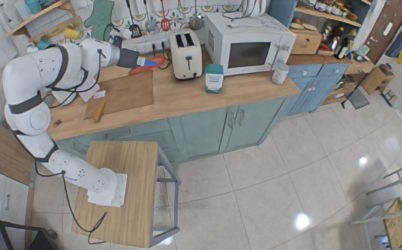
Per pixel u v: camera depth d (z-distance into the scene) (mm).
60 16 640
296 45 952
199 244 1063
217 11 917
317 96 1458
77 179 342
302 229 1063
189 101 790
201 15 923
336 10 764
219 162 1476
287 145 1551
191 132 993
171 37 823
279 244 1017
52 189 1247
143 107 775
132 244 441
